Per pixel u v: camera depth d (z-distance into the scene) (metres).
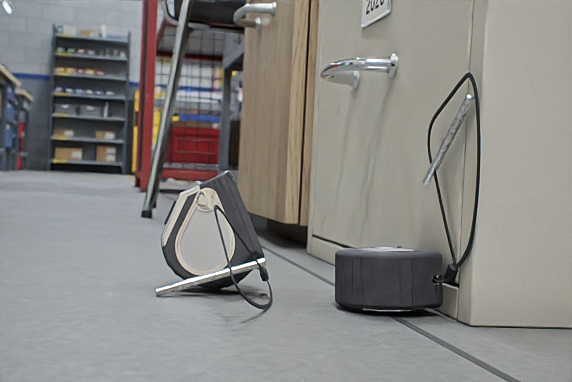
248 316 0.531
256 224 1.516
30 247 0.907
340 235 0.843
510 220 0.539
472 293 0.535
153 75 3.234
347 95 0.842
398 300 0.551
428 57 0.628
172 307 0.552
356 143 0.802
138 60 11.575
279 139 1.076
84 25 11.422
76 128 11.396
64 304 0.546
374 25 0.764
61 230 1.162
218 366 0.391
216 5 1.753
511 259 0.540
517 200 0.540
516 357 0.449
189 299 0.590
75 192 2.855
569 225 0.548
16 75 11.253
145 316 0.514
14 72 11.248
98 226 1.273
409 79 0.666
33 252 0.858
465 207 0.550
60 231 1.144
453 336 0.499
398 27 0.699
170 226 0.629
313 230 0.956
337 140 0.871
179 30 1.564
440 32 0.607
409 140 0.659
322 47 0.955
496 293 0.538
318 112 0.963
